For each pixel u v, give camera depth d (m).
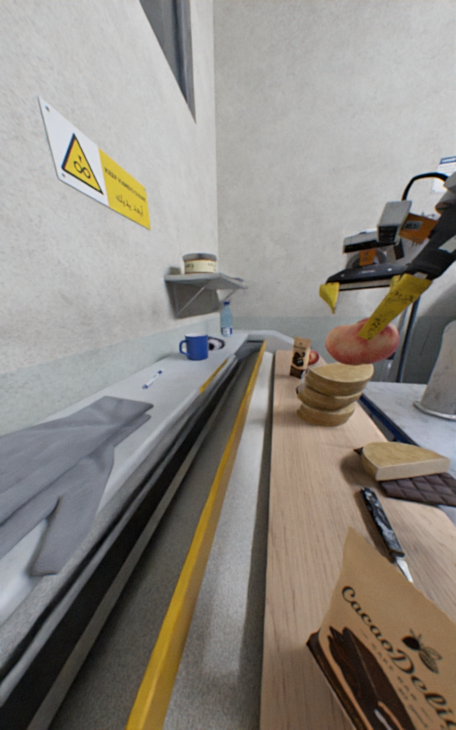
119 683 0.168
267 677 0.162
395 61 0.887
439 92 0.885
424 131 0.936
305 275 1.268
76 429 0.282
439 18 0.820
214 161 1.158
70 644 0.172
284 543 0.252
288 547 0.247
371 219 1.093
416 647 0.090
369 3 0.851
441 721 0.084
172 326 0.836
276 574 0.223
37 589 0.239
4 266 0.313
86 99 0.416
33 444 0.261
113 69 0.472
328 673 0.142
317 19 0.901
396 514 0.283
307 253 1.224
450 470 0.412
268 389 0.741
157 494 0.309
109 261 0.504
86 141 0.419
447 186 0.210
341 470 0.358
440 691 0.083
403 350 0.981
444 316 1.160
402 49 0.871
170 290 0.798
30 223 0.341
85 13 0.401
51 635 0.187
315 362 0.912
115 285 0.528
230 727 0.153
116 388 0.482
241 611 0.209
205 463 0.400
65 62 0.373
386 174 1.017
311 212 1.149
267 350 1.287
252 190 1.184
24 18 0.313
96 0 0.420
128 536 0.256
